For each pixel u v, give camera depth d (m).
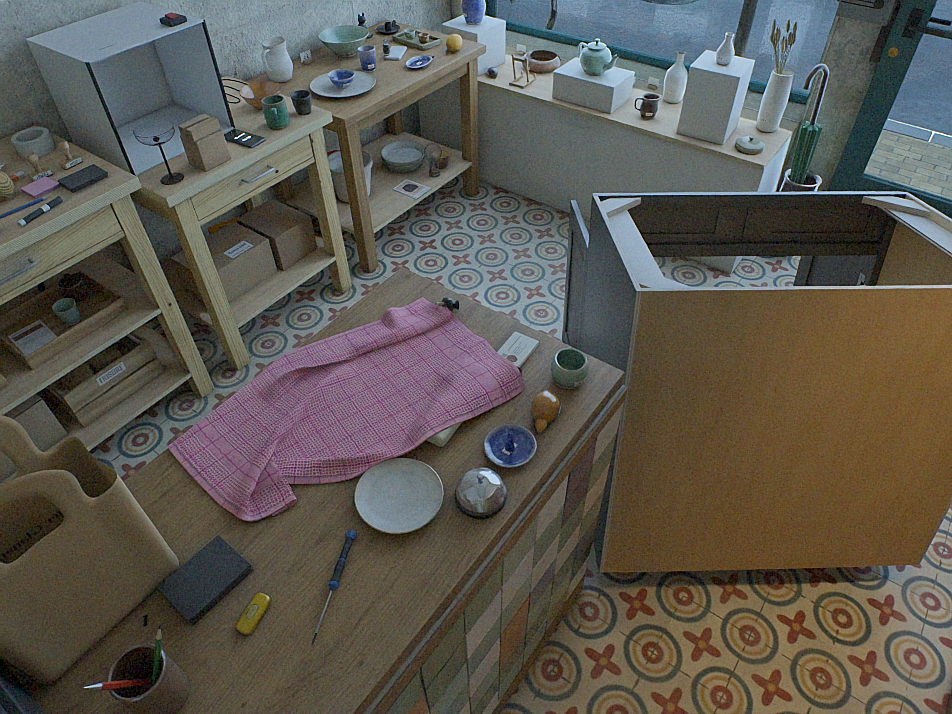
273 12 2.645
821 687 1.703
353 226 2.827
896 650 1.764
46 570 0.782
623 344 1.475
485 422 1.177
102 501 0.807
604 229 1.682
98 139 2.038
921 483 1.643
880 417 1.527
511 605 1.261
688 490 1.651
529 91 3.016
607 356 1.666
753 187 2.625
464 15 3.058
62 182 1.798
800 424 1.537
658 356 1.433
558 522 1.286
